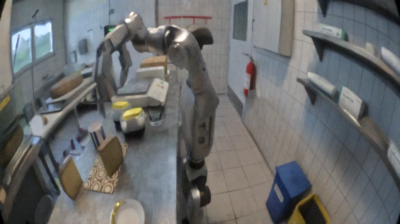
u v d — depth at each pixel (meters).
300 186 0.917
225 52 3.319
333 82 0.682
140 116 0.652
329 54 0.686
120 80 0.297
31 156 0.361
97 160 0.496
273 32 1.203
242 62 2.547
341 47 0.540
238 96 2.856
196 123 0.541
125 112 0.649
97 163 0.482
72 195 0.308
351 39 0.422
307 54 0.956
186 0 2.726
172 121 0.796
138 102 0.873
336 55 0.611
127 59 0.302
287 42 1.143
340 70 0.592
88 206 0.322
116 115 0.710
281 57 1.378
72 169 0.335
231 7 2.823
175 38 0.315
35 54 1.158
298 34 1.035
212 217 1.226
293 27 1.084
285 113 1.381
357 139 0.441
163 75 1.210
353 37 0.397
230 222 1.175
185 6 2.779
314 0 0.710
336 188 0.602
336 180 0.617
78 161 0.466
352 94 0.414
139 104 0.879
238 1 2.411
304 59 1.008
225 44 3.242
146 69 1.166
